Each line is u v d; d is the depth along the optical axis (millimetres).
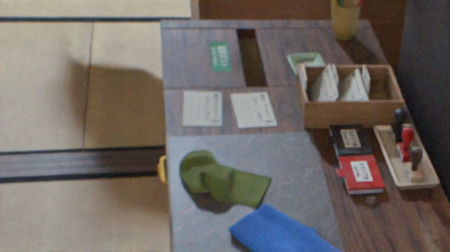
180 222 1323
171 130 1514
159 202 2488
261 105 1614
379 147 1556
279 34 1846
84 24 3250
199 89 1632
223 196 1370
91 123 2752
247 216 1327
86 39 3164
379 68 1669
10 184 2466
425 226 1394
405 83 1752
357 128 1569
